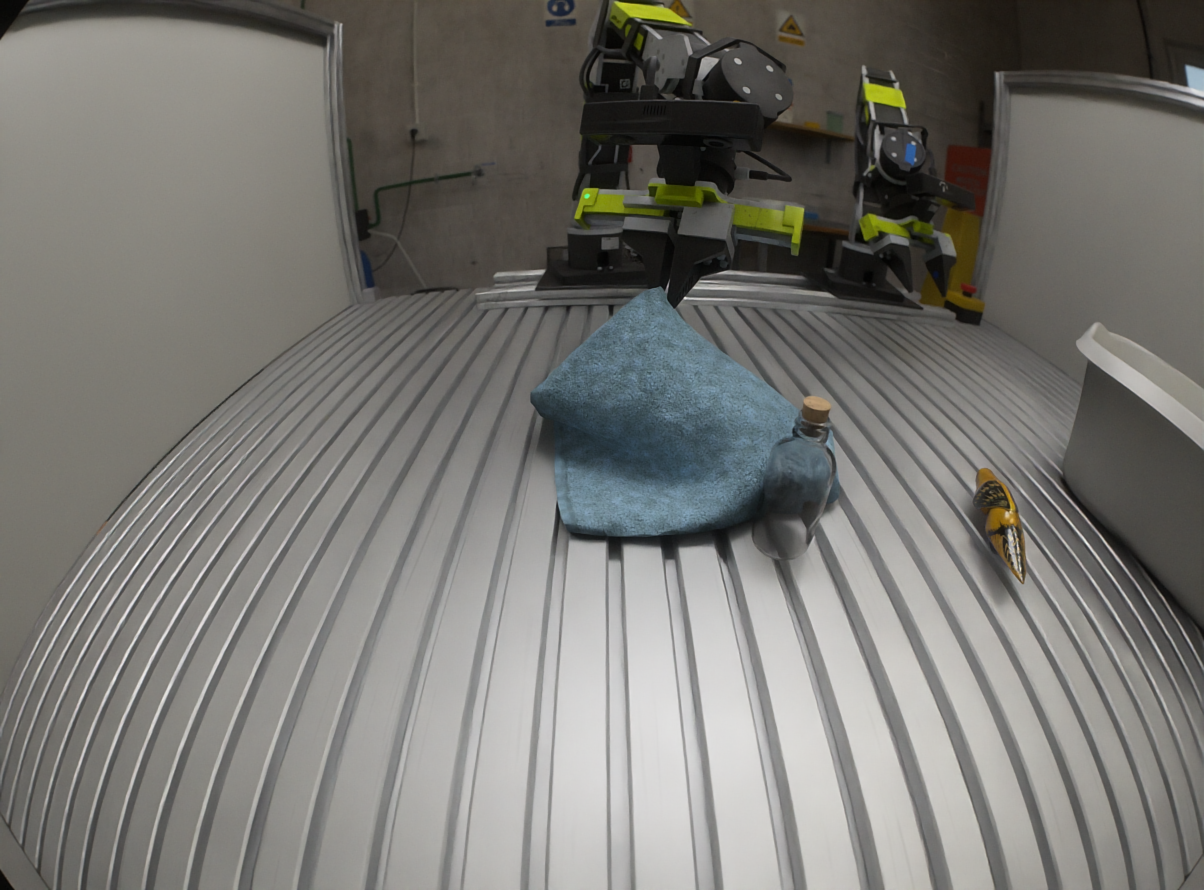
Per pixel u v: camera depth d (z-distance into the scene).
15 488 0.135
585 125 0.262
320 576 0.247
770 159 1.791
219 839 0.098
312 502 0.309
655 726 0.182
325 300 0.713
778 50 1.457
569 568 0.263
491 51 1.433
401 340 0.608
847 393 0.454
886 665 0.197
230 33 0.266
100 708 0.121
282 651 0.197
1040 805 0.106
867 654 0.213
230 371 0.480
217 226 0.403
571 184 1.848
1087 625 0.184
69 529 0.206
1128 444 0.213
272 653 0.203
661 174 0.322
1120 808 0.076
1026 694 0.161
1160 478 0.180
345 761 0.154
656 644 0.219
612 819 0.154
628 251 1.966
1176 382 0.246
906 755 0.158
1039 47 1.004
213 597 0.219
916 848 0.114
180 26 0.173
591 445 0.360
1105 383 0.231
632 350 0.296
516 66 1.492
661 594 0.246
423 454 0.360
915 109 1.560
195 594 0.224
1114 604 0.189
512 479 0.333
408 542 0.284
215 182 0.373
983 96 1.428
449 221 1.898
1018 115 0.514
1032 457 0.352
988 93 1.408
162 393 0.353
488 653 0.225
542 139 1.713
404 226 1.883
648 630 0.227
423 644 0.220
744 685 0.197
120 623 0.179
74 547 0.210
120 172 0.206
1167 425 0.168
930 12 1.179
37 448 0.167
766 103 0.246
